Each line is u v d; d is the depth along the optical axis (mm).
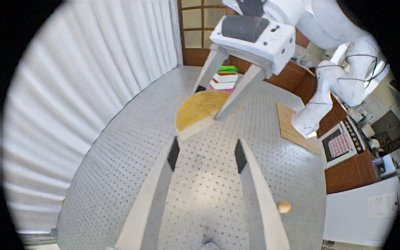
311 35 57
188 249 222
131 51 378
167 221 263
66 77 150
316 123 342
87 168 330
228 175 338
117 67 366
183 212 280
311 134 416
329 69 163
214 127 437
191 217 273
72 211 216
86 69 218
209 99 170
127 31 267
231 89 578
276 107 534
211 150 383
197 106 164
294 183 312
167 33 513
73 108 240
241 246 223
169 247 222
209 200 299
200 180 330
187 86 615
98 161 351
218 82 529
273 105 541
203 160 364
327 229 489
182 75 718
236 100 138
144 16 268
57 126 185
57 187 205
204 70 155
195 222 265
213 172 343
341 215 407
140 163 355
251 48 88
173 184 322
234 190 313
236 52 118
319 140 1130
